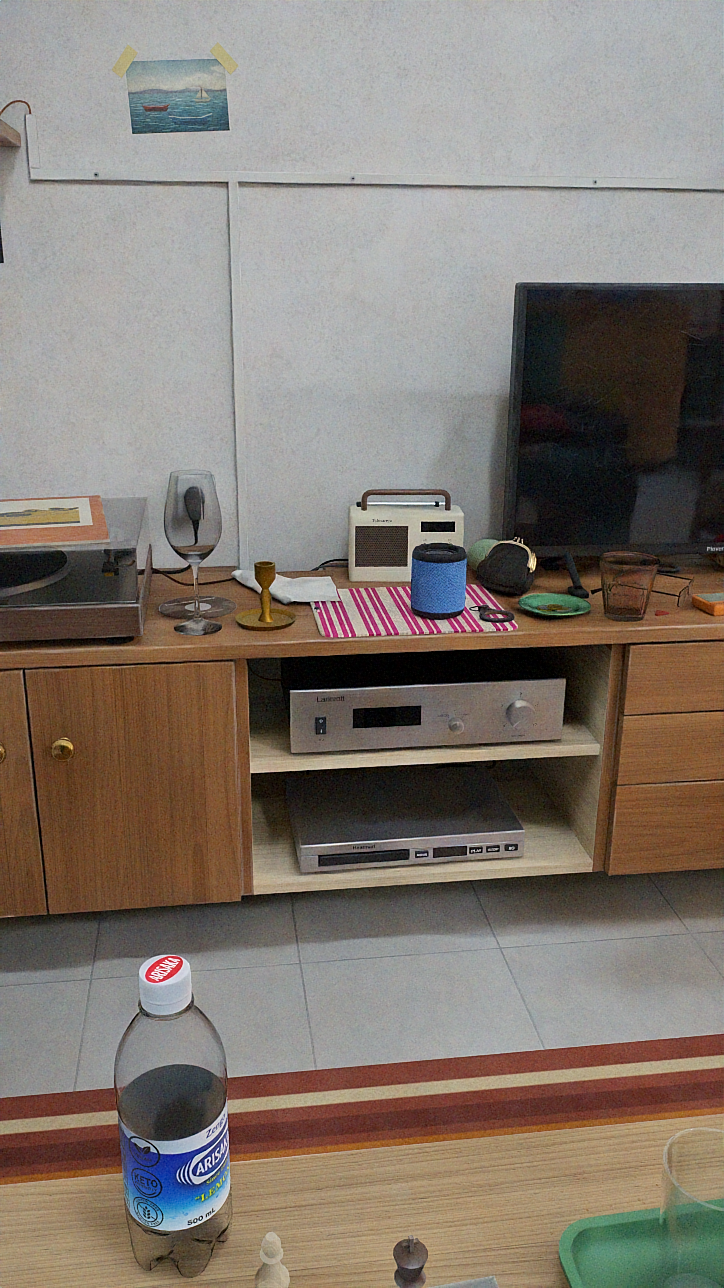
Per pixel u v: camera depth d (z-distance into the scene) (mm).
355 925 1845
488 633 1567
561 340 1680
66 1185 788
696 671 1631
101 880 1614
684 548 1813
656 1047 1554
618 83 1740
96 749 1545
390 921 1857
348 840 1692
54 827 1576
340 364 1827
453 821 1752
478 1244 742
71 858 1595
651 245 1830
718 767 1691
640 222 1815
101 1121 1415
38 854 1586
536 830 1837
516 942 1801
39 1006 1640
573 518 1776
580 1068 1513
